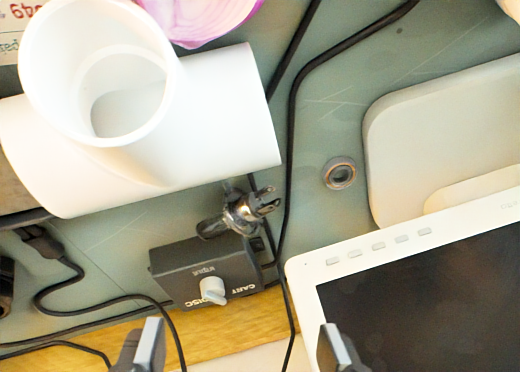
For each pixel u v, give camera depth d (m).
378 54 0.292
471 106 0.334
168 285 0.393
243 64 0.232
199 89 0.227
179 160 0.236
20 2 0.215
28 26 0.186
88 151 0.206
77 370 0.460
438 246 0.338
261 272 0.472
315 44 0.274
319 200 0.399
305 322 0.324
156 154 0.216
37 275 0.381
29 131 0.223
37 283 0.389
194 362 0.467
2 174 0.256
